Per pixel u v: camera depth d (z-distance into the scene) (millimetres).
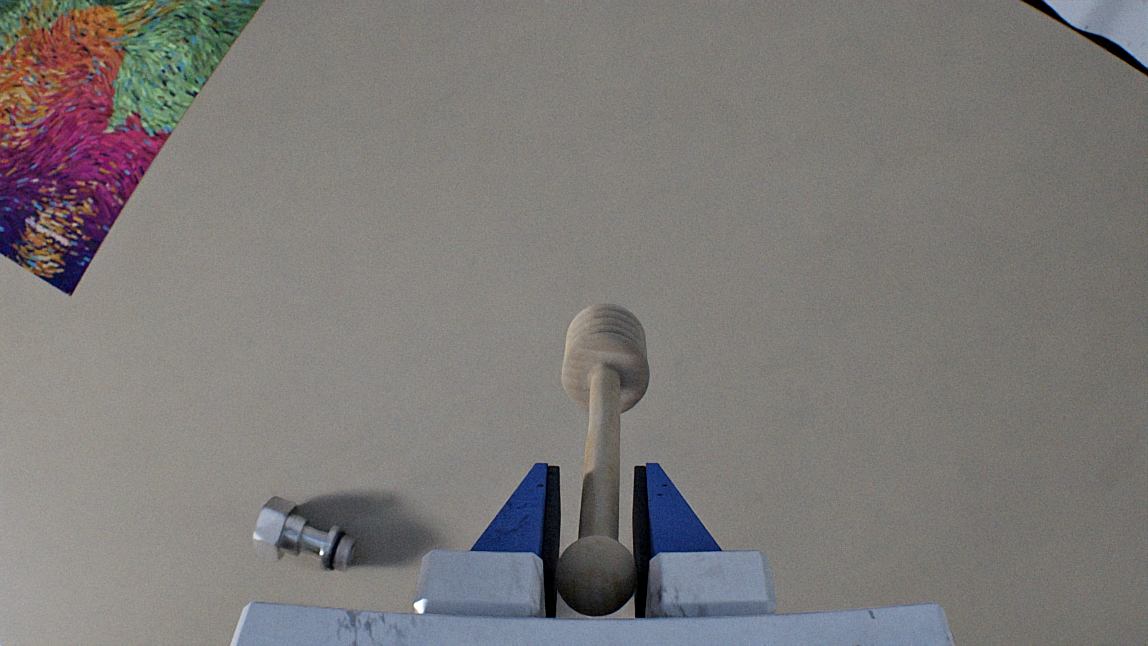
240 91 576
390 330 513
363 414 497
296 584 464
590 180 542
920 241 521
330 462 488
